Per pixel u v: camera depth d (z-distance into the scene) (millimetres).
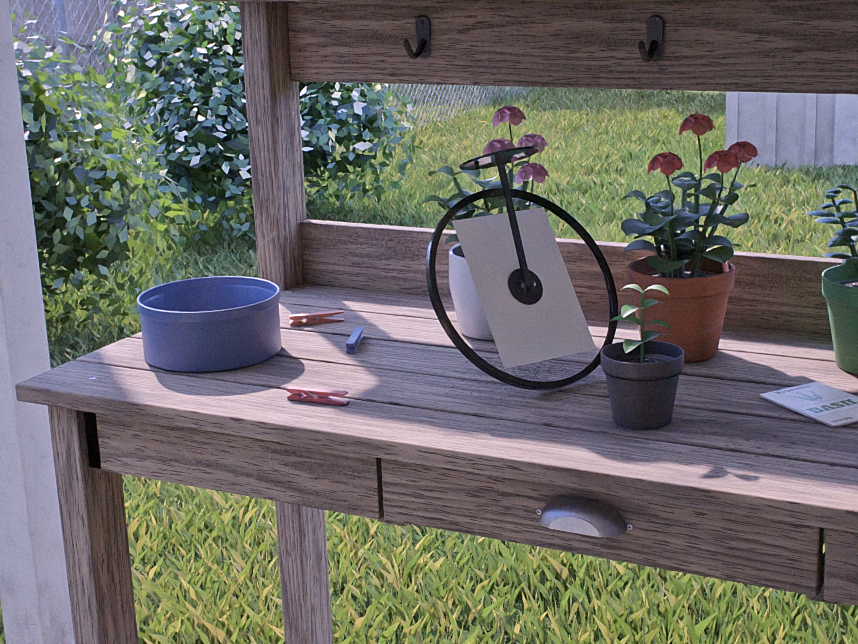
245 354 1741
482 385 1650
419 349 1794
